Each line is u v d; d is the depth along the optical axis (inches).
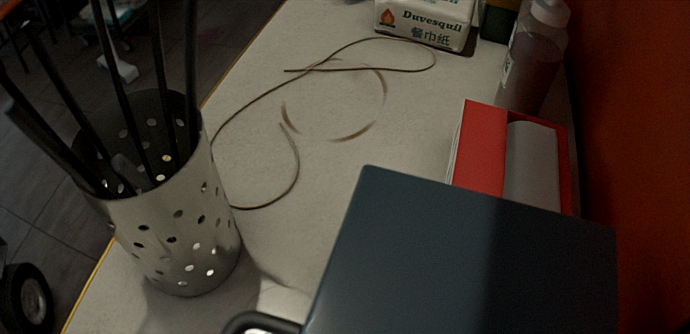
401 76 20.73
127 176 7.10
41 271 47.64
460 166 14.18
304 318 13.22
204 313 13.17
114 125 11.43
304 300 13.62
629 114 13.76
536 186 13.63
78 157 10.16
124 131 64.06
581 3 21.58
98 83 72.12
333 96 19.70
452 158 15.83
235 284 13.89
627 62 14.43
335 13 24.41
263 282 13.98
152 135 12.56
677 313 7.86
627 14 14.63
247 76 20.60
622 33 15.14
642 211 11.42
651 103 11.96
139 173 7.72
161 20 85.40
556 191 13.52
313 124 18.56
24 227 51.78
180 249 11.13
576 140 19.71
